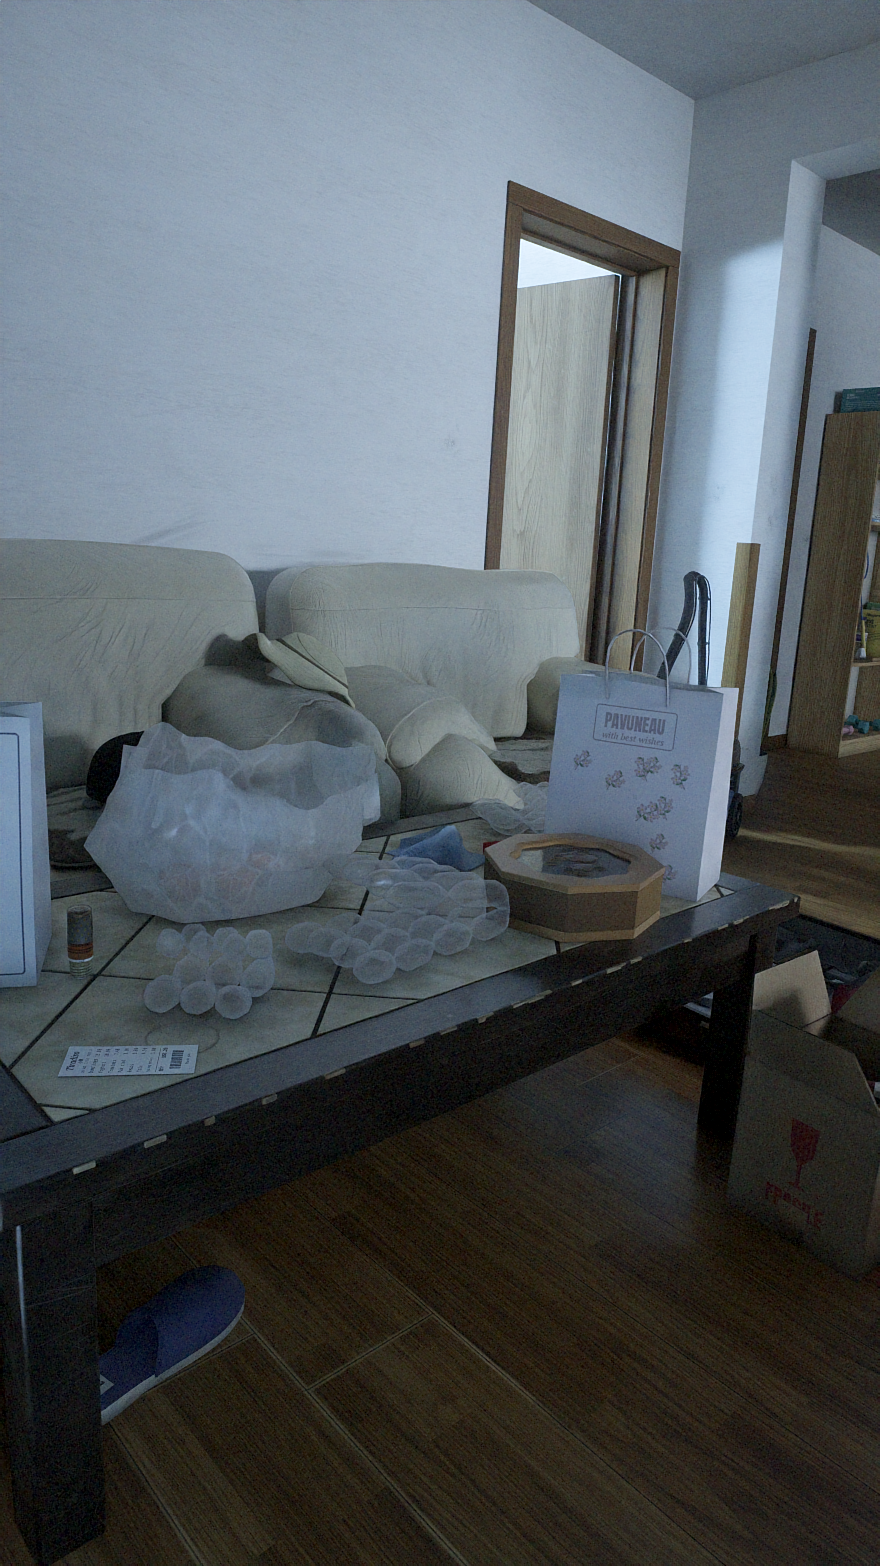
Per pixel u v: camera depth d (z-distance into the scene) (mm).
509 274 3089
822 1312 1289
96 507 2383
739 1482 1038
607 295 3737
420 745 2181
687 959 1417
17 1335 857
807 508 5115
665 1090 1827
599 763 1620
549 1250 1384
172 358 2435
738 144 3421
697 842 1552
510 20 2914
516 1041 1243
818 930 2462
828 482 5078
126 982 1175
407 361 2910
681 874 1573
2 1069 968
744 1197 1480
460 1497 1006
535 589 2998
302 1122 1029
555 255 4332
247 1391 1122
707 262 3561
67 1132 872
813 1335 1249
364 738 2073
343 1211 1443
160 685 2157
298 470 2737
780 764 4957
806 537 5163
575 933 1372
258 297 2556
